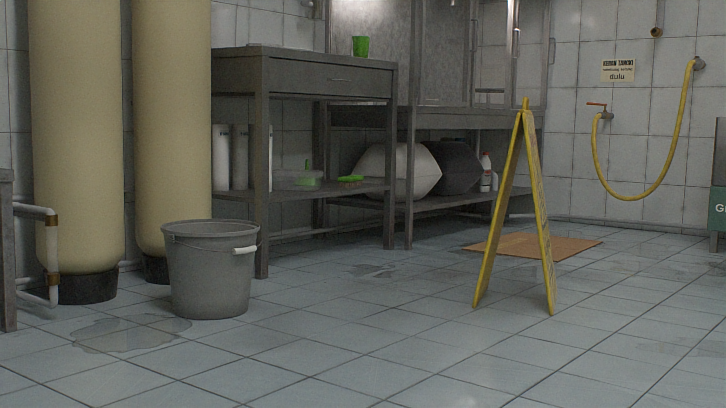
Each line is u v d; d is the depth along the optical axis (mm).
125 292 2319
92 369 1625
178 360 1695
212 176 2755
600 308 2243
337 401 1472
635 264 2944
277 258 2915
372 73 2939
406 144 3320
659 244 3435
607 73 3919
